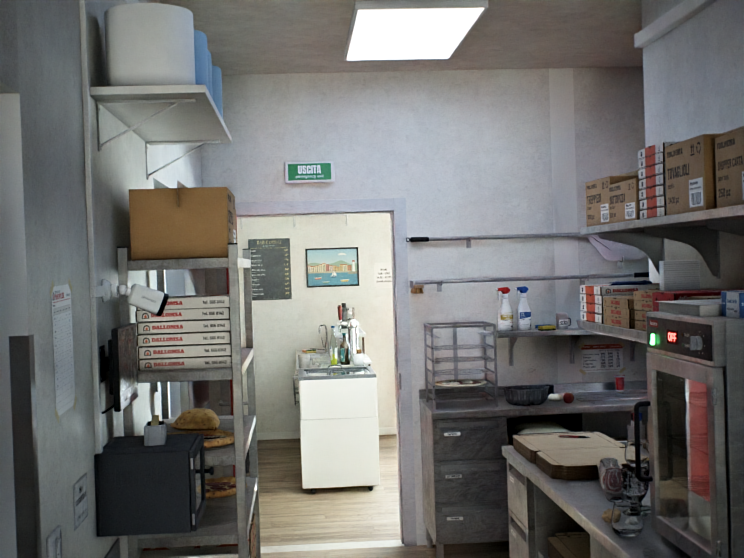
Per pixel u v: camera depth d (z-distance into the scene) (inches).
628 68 264.29
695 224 151.07
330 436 324.37
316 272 432.57
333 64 249.05
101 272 122.28
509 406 242.13
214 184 257.95
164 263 128.88
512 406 241.97
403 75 260.64
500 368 263.07
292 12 197.18
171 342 131.92
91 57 120.53
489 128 262.18
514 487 184.34
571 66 261.57
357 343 369.66
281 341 432.25
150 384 158.90
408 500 261.46
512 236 260.98
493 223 262.53
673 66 177.24
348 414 324.65
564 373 264.13
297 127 259.10
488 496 238.52
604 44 235.98
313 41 223.03
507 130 262.48
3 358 88.31
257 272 430.73
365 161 260.28
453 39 218.00
